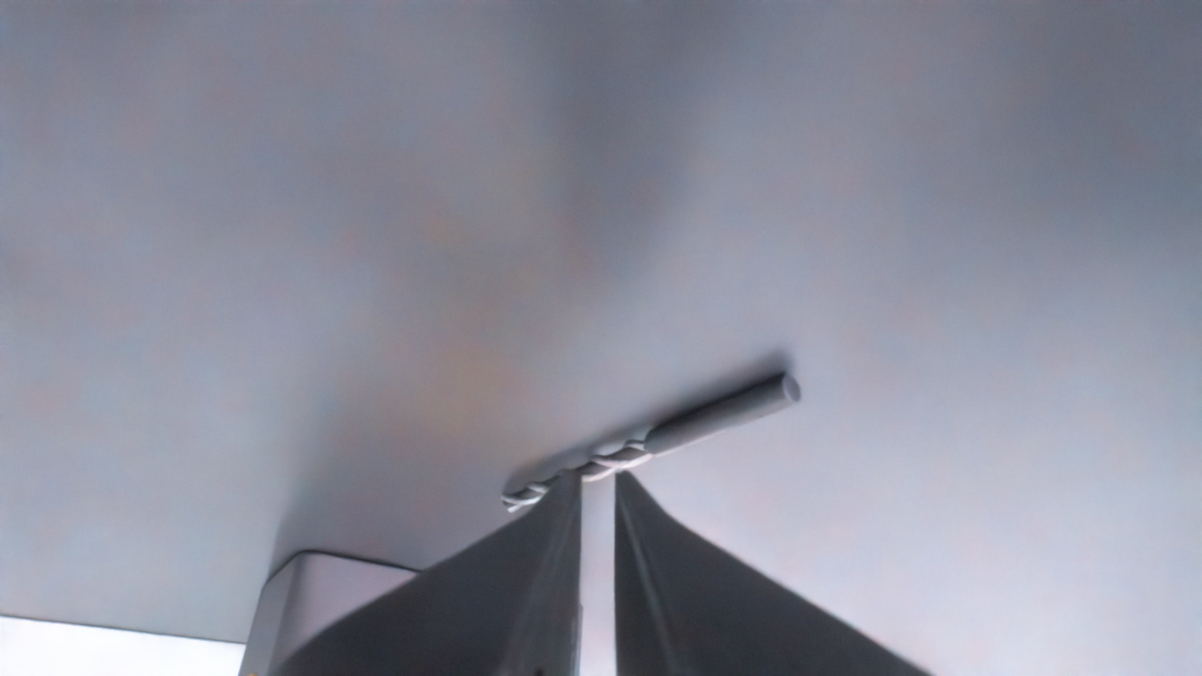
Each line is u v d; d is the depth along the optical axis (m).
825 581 0.260
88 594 0.347
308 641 0.065
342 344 0.138
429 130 0.092
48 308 0.133
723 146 0.092
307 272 0.119
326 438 0.176
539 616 0.072
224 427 0.174
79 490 0.219
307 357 0.143
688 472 0.182
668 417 0.157
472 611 0.071
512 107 0.089
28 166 0.102
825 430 0.158
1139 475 0.169
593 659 0.429
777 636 0.067
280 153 0.097
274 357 0.144
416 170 0.098
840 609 0.294
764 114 0.088
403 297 0.124
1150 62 0.079
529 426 0.164
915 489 0.184
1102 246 0.104
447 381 0.149
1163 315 0.117
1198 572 0.228
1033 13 0.075
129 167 0.101
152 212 0.109
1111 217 0.099
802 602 0.074
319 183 0.102
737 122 0.089
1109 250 0.105
